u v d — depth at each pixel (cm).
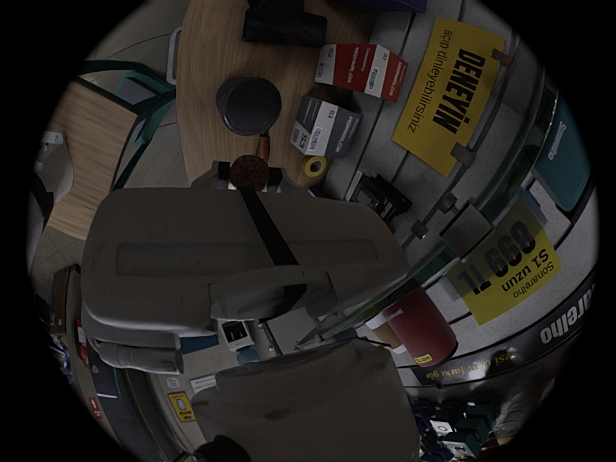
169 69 13.9
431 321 17.2
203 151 26.4
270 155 35.5
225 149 28.8
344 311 60.0
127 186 70.1
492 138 12.6
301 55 20.4
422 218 27.7
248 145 30.9
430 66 14.5
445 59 11.6
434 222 25.7
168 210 6.3
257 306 6.2
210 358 158.6
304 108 28.2
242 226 7.7
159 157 75.6
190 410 97.0
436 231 25.7
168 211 6.2
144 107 17.3
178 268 5.4
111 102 8.4
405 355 36.8
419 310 18.3
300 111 29.4
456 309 23.6
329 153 34.1
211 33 10.3
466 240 5.9
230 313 6.8
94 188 15.1
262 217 7.7
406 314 18.8
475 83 10.2
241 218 7.9
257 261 7.2
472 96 11.9
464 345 21.4
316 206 11.0
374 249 11.0
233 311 6.6
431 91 17.1
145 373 100.7
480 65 7.5
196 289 5.1
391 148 28.8
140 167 70.0
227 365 159.8
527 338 8.4
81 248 54.3
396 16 11.5
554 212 6.0
